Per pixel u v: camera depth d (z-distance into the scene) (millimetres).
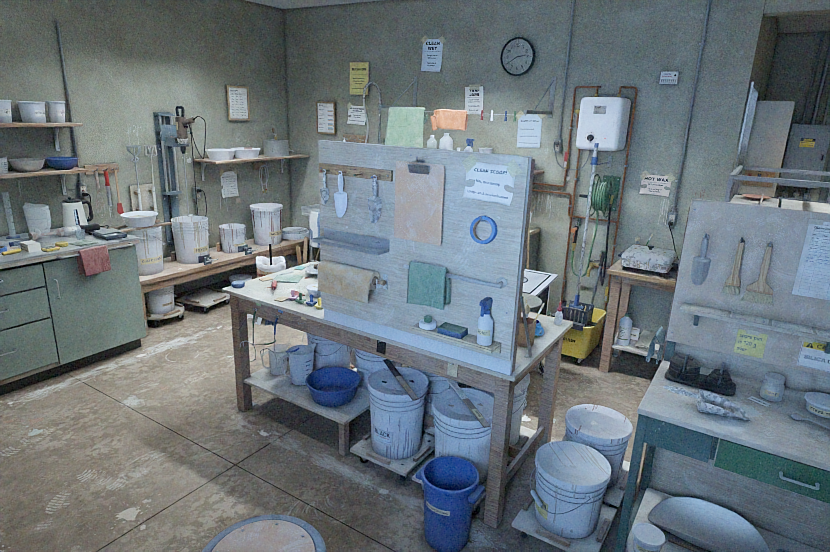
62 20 3856
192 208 5009
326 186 2501
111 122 4266
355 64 5118
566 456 2396
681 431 1918
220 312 4899
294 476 2777
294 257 5949
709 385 2130
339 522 2481
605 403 3585
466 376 2388
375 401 2731
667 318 4135
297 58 5510
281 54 5538
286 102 5710
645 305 4201
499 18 4311
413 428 2762
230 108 5126
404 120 4389
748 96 3733
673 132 3829
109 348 3889
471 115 4626
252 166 5494
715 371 2130
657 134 3887
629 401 3620
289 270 3520
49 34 3806
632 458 2037
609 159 4096
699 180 3809
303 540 1582
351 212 2455
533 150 4403
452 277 2167
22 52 3693
